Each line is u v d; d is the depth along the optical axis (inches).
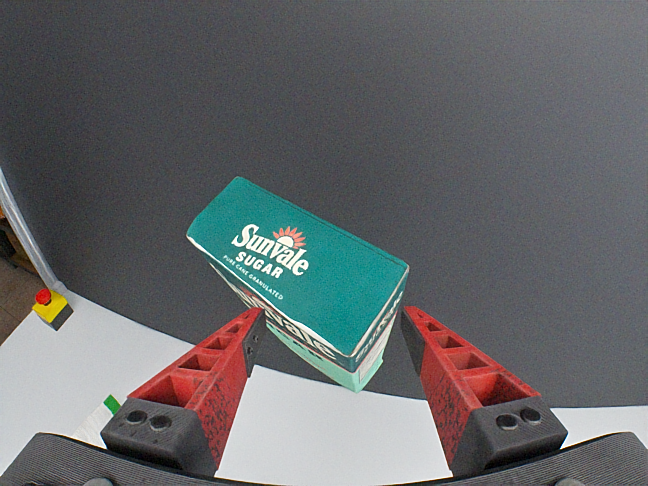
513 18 5.82
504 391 2.38
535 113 7.18
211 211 5.02
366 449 15.51
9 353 16.49
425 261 11.38
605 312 10.56
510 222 9.50
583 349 12.31
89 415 14.47
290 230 4.53
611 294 9.92
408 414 17.37
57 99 10.48
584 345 12.12
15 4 7.42
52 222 16.98
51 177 14.01
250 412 17.13
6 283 60.25
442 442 2.51
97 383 16.78
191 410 2.08
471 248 10.53
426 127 8.43
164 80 9.18
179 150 10.89
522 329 12.38
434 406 2.89
